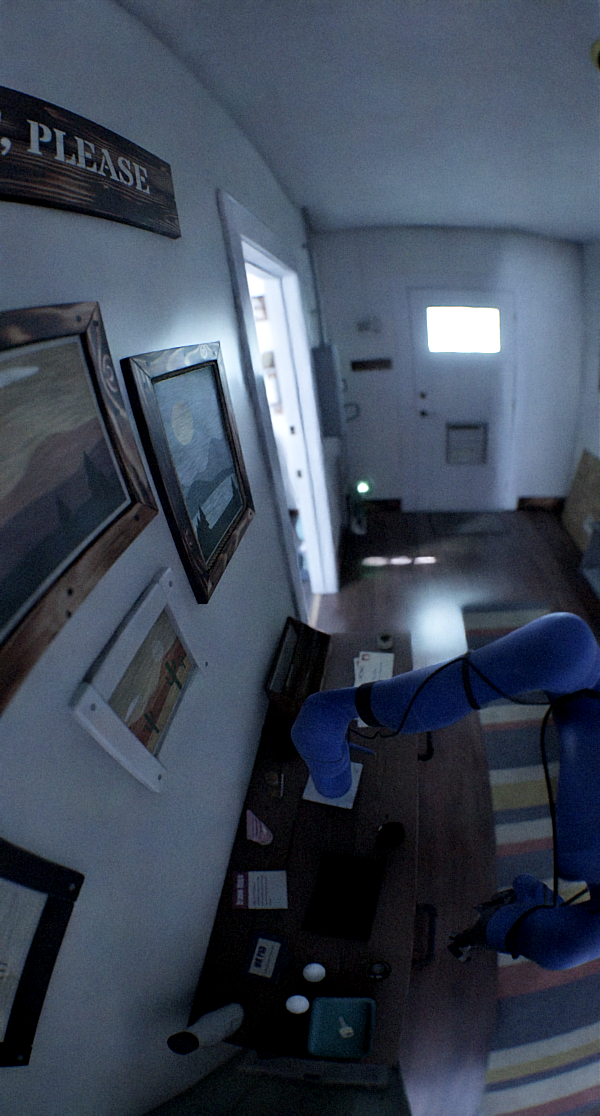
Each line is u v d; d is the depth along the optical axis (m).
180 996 0.313
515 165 0.813
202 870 0.518
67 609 0.310
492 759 1.425
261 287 2.455
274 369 2.847
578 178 0.736
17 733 0.243
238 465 0.784
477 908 0.373
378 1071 0.264
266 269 1.256
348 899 0.511
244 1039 0.262
